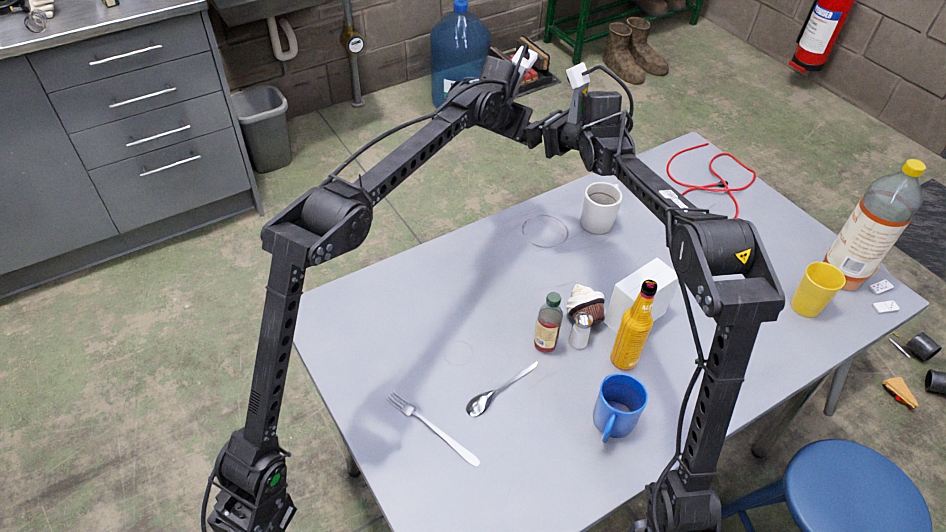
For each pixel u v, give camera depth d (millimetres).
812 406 2071
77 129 2016
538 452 1161
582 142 1173
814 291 1307
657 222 1551
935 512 1850
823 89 3254
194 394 2078
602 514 1089
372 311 1367
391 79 3205
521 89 3178
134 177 2219
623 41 3231
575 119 1229
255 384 911
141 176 2182
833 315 1371
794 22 3269
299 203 878
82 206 2190
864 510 1397
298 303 878
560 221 1550
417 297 1393
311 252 815
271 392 907
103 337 2220
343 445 1758
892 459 1955
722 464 1939
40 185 2070
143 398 2067
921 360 2191
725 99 3189
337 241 856
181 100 2128
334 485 1885
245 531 977
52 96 1917
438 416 1207
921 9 2755
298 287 864
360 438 1176
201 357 2171
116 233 2324
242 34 2675
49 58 1847
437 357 1292
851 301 1397
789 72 3354
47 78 1878
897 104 2986
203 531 977
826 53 3068
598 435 1184
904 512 1394
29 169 2020
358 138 2957
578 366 1282
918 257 2496
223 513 980
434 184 2755
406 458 1151
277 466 957
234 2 2194
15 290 2337
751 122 3066
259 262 2453
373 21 2947
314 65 2937
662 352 1305
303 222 892
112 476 1897
